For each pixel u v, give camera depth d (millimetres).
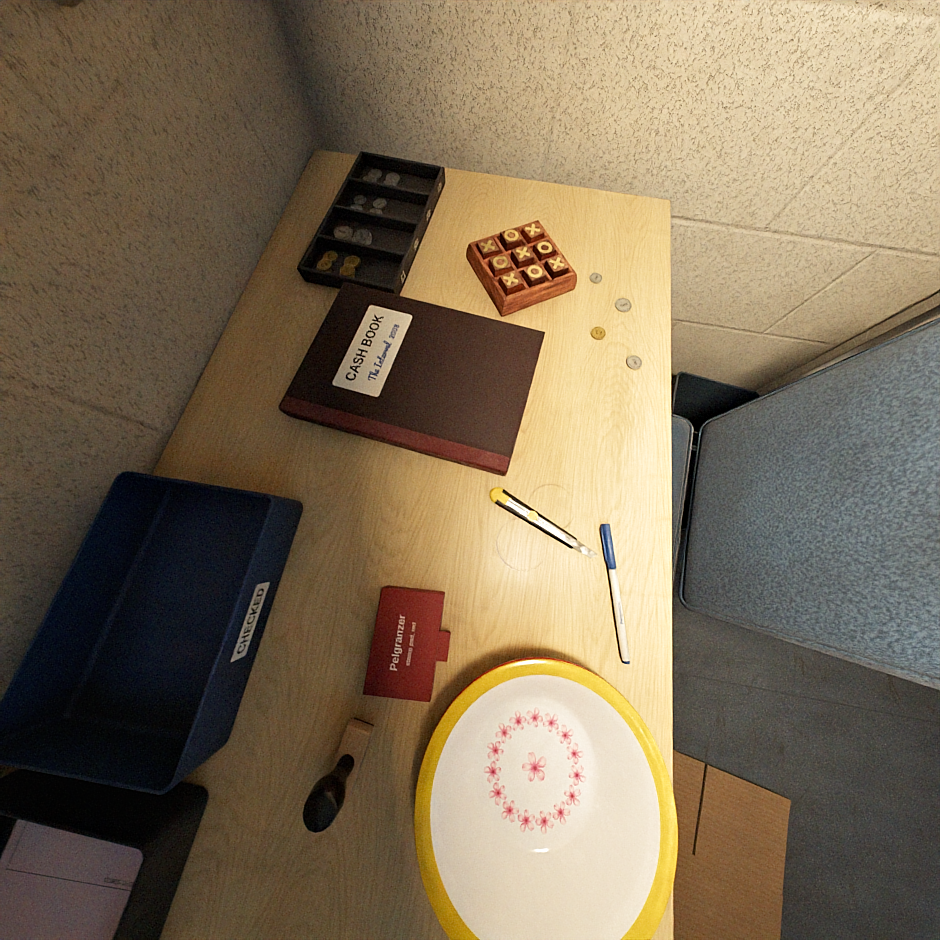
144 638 289
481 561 318
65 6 221
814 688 926
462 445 330
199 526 319
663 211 468
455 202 465
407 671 273
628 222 460
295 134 456
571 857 243
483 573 315
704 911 775
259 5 370
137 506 301
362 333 369
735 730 892
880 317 651
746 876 795
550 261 394
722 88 389
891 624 285
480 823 249
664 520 334
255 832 254
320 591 307
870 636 297
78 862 241
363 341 365
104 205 266
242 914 240
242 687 275
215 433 353
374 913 241
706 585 497
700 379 877
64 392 262
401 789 264
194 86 317
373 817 258
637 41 366
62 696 266
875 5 318
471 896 218
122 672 281
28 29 213
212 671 239
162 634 290
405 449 351
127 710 273
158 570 306
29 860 241
